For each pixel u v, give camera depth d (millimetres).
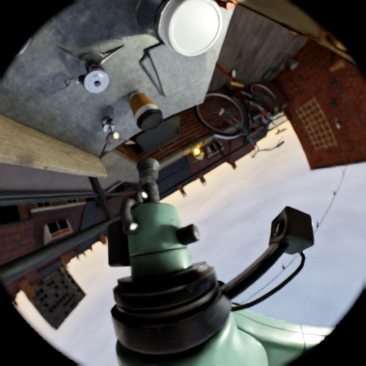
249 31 495
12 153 52
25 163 79
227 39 612
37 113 84
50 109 103
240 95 1589
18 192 574
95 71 73
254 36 558
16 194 536
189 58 175
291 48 665
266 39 581
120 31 69
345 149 861
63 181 1338
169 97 300
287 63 985
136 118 212
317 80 776
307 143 1778
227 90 1527
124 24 61
